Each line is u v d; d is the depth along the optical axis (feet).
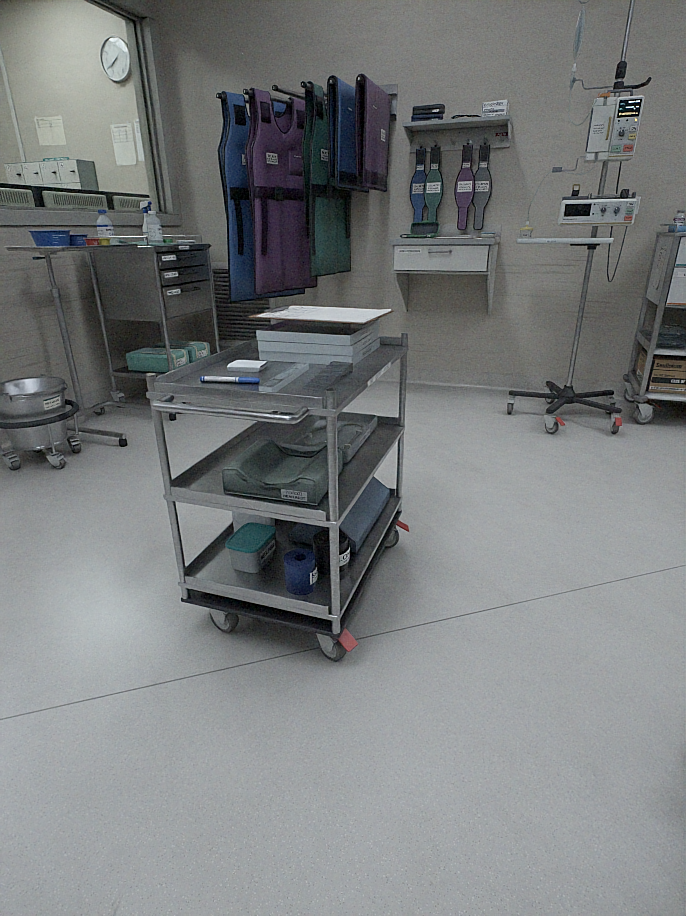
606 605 4.809
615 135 7.367
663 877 2.800
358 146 8.733
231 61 10.460
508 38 8.932
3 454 8.230
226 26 10.249
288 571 4.051
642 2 8.233
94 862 2.896
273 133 9.499
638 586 5.057
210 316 12.802
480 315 10.789
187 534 6.008
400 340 4.972
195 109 11.039
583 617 4.665
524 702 3.839
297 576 4.033
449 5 9.017
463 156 9.582
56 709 3.827
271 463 4.164
